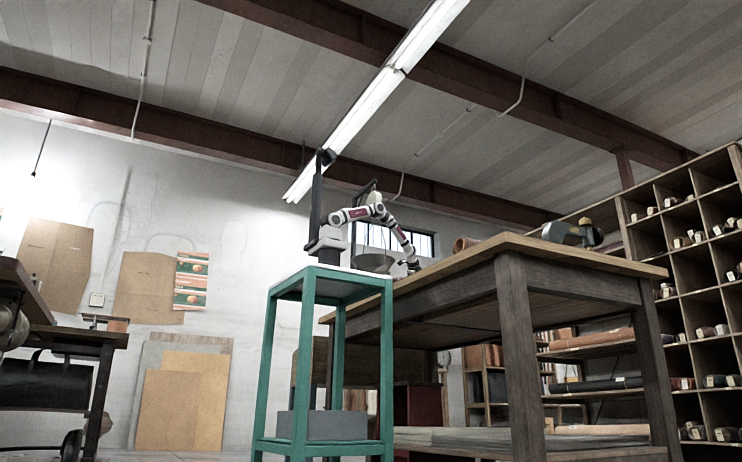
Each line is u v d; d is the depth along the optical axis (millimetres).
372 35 3406
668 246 3181
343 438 1703
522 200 6202
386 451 1695
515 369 1425
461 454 1575
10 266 1497
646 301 1804
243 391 4666
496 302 1800
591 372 4192
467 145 4973
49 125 4382
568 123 4056
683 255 3180
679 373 3207
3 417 3726
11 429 3723
